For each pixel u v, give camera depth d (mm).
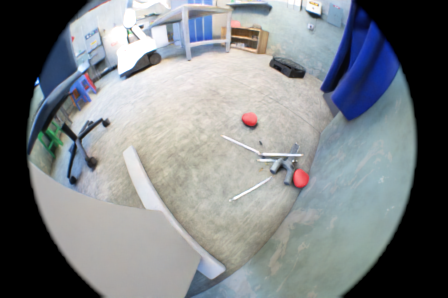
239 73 838
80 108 761
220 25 1410
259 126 497
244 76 805
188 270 106
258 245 238
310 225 153
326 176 229
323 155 326
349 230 52
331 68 172
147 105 584
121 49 657
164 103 587
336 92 185
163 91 668
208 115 526
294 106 613
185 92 647
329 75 195
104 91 876
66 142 395
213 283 155
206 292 120
